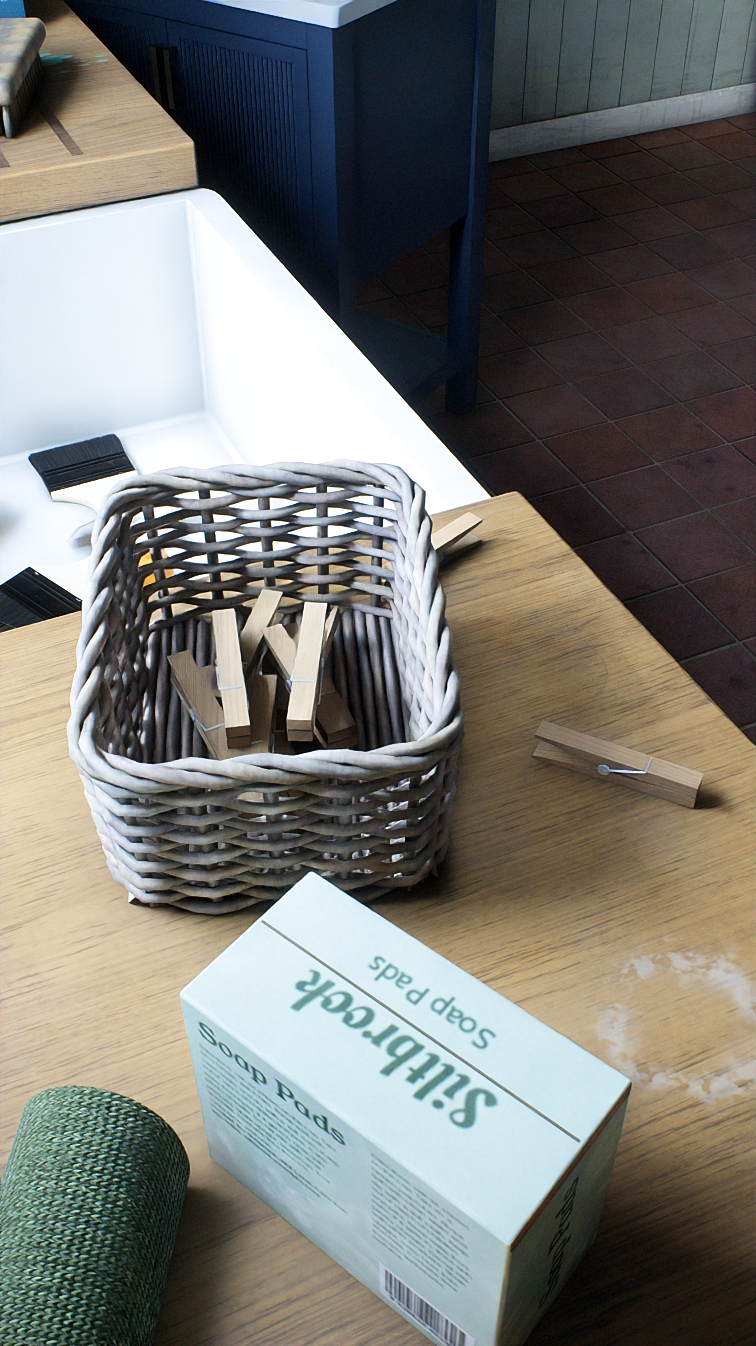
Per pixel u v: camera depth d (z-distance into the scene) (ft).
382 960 1.309
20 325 3.801
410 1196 1.181
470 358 8.021
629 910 1.758
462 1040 1.242
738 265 9.757
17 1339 1.232
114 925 1.745
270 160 6.327
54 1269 1.279
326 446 3.269
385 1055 1.231
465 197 7.284
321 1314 1.379
